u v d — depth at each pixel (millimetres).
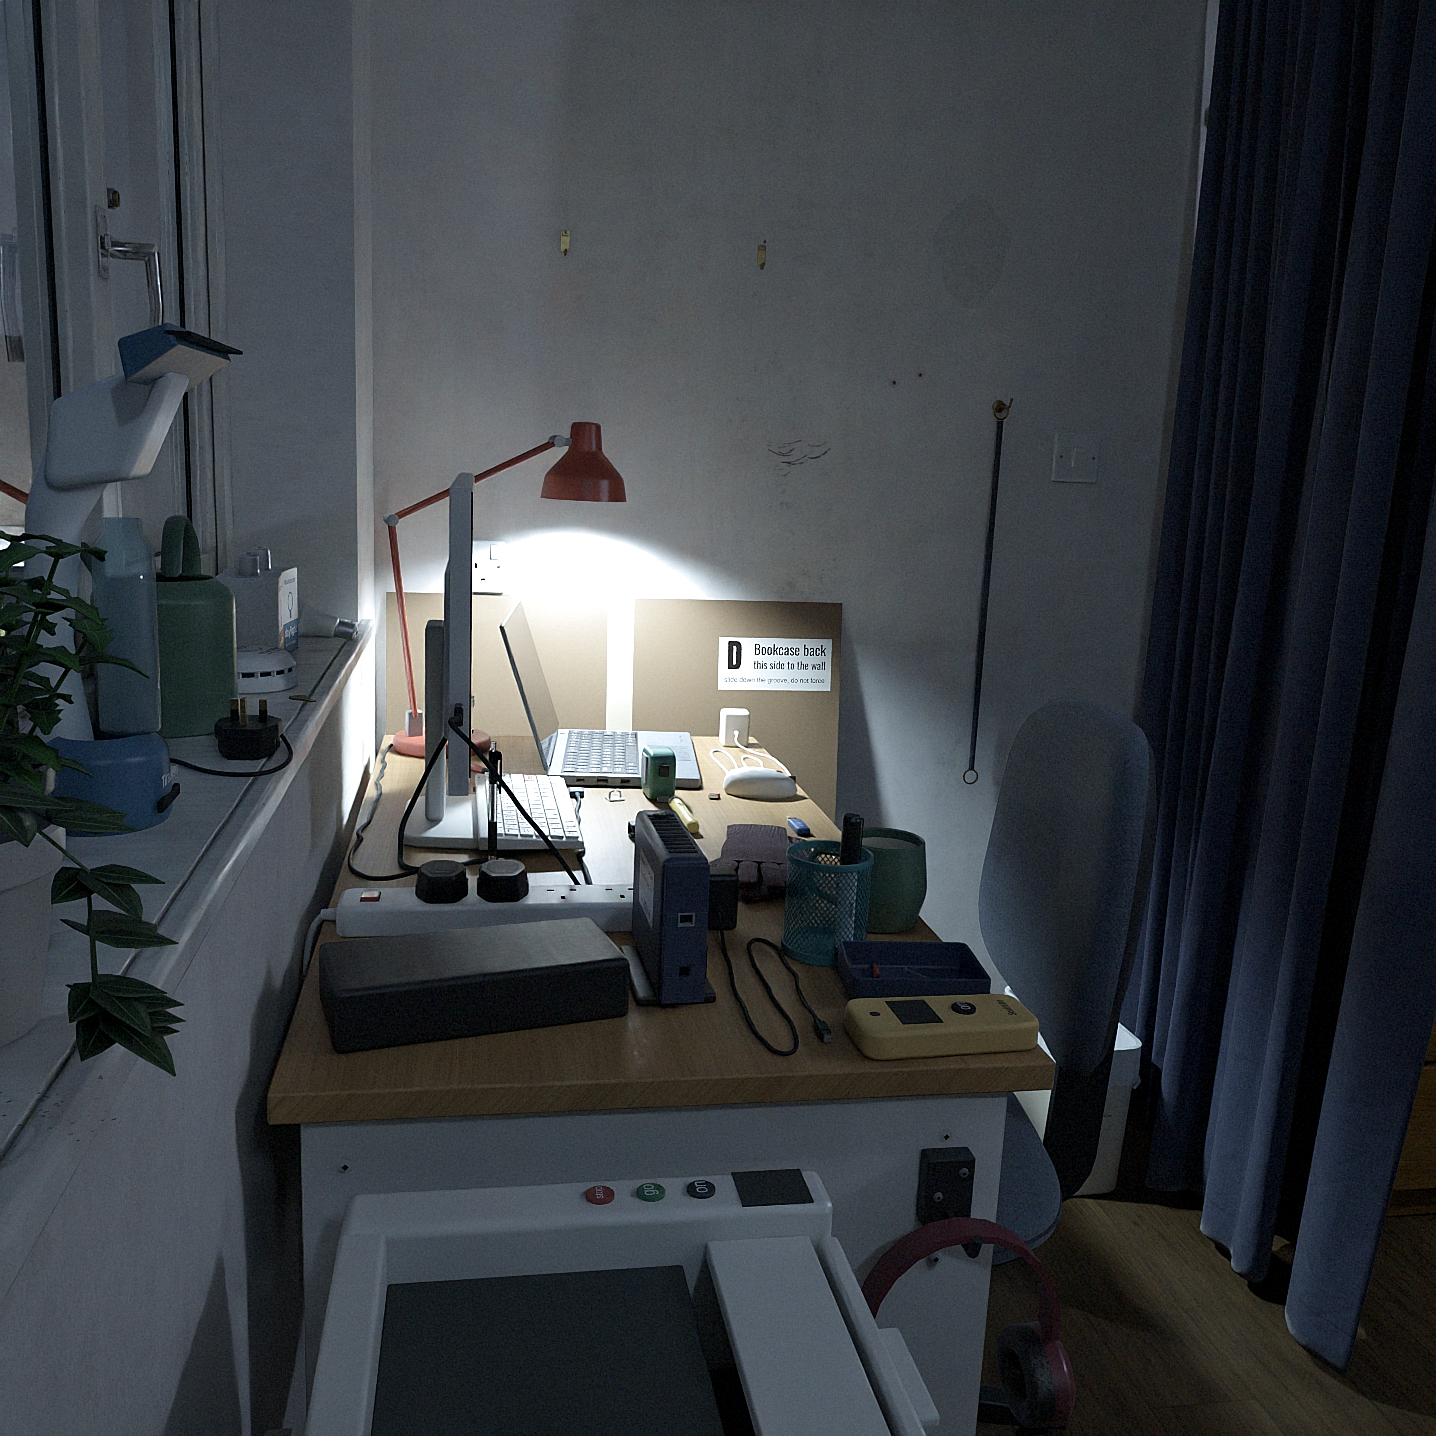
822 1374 769
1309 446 1976
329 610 1864
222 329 1731
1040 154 2206
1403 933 1684
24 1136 485
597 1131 1011
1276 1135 1918
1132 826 1259
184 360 805
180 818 889
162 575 1177
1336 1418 1725
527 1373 782
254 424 1797
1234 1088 2019
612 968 1075
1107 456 2334
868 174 2164
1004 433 2293
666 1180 925
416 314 2089
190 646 1108
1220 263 2151
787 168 2140
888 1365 779
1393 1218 2199
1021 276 2242
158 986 629
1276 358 1950
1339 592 1786
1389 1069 1709
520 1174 1007
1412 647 1678
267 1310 1097
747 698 2289
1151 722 2387
